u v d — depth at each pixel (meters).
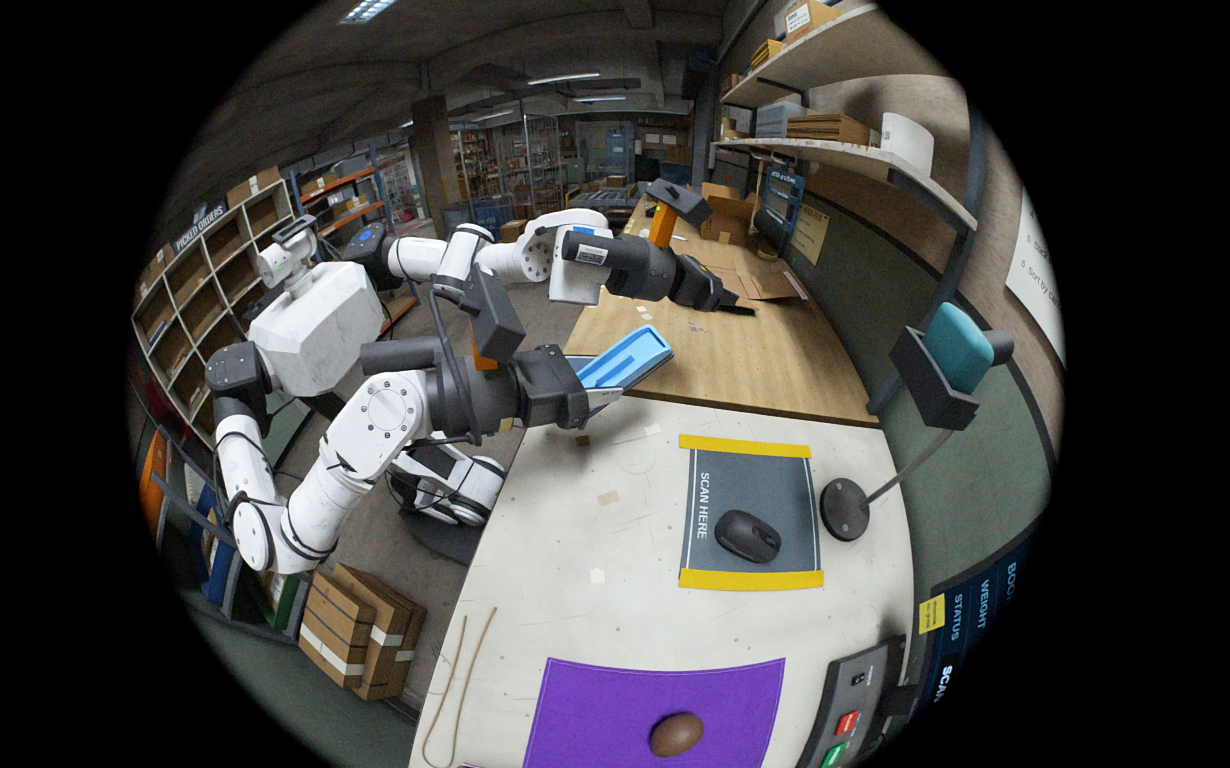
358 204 1.645
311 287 0.324
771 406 0.521
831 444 0.442
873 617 0.191
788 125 0.430
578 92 5.846
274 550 0.129
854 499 0.339
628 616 0.289
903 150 0.152
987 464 0.119
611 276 0.347
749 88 0.733
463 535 1.004
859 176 0.464
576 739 0.152
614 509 0.402
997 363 0.073
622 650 0.255
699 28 1.267
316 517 0.171
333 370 0.372
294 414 1.425
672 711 0.179
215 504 0.312
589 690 0.213
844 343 0.671
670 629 0.271
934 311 0.266
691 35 1.384
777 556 0.319
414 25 0.779
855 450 0.423
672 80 4.177
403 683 0.548
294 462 1.327
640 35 1.568
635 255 0.303
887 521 0.303
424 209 6.402
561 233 0.321
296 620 0.407
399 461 0.587
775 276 0.870
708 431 0.491
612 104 6.391
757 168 1.385
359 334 0.422
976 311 0.165
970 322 0.089
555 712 0.186
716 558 0.334
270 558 0.118
